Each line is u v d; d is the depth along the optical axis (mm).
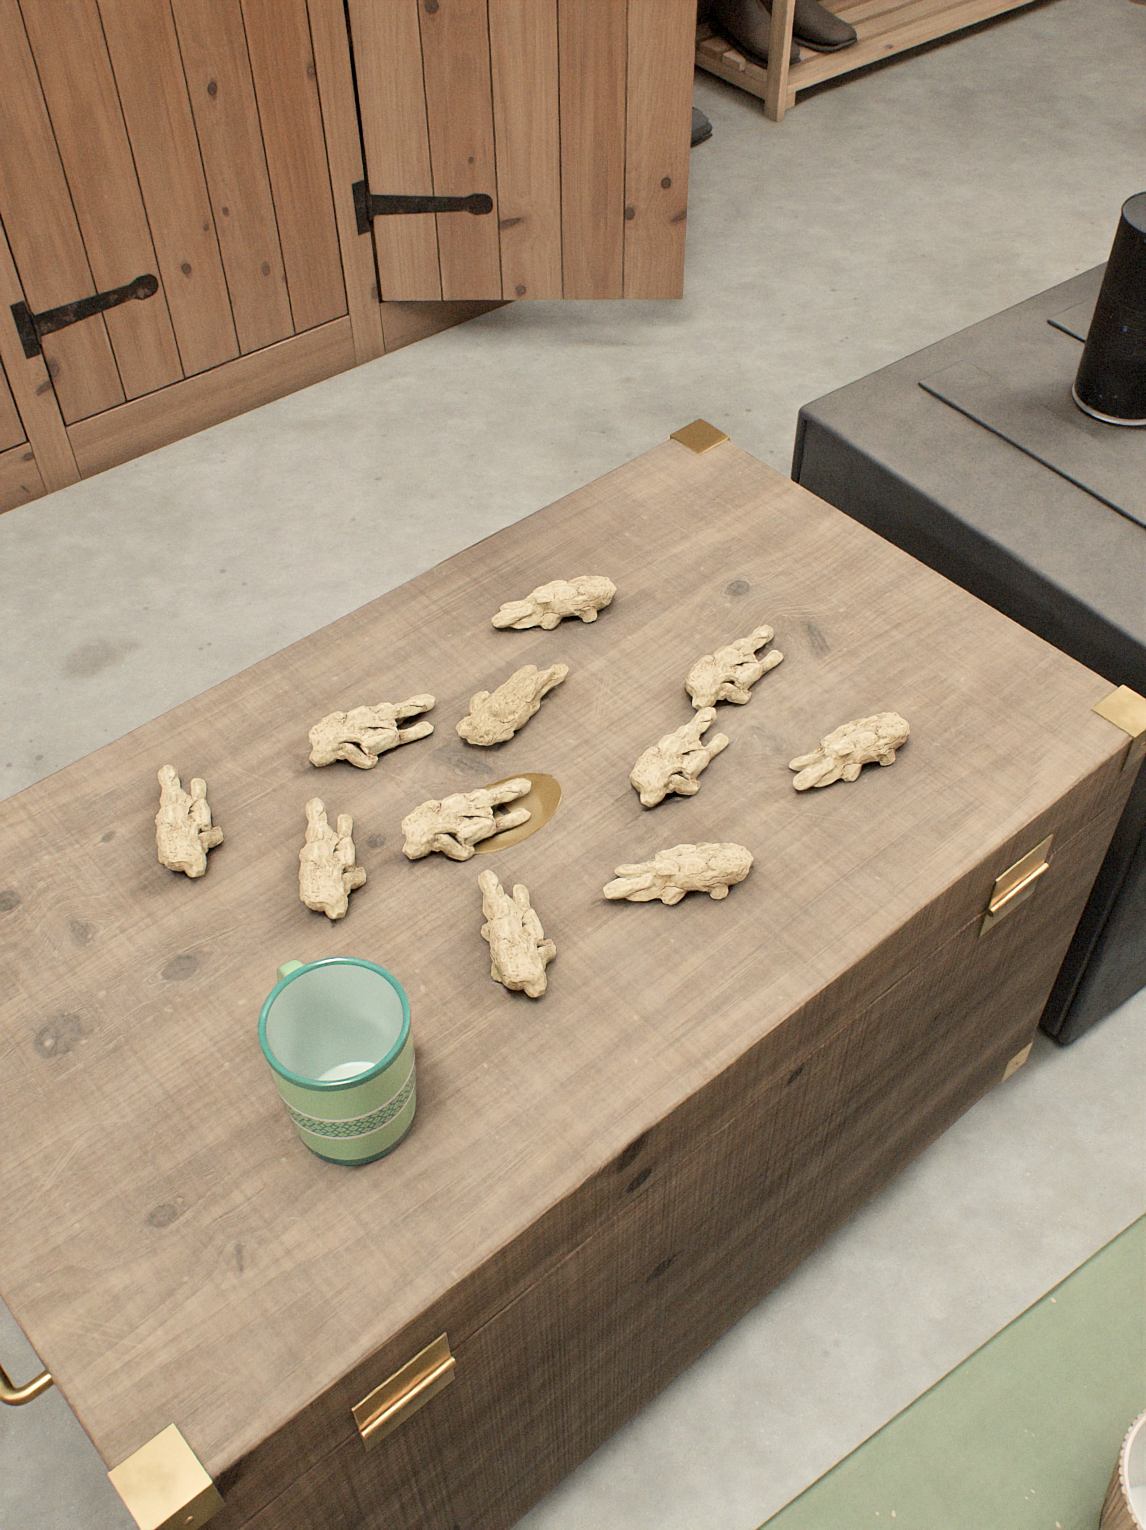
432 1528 1139
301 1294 891
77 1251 910
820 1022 1071
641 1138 964
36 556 2344
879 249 2945
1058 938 1394
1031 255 2925
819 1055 1113
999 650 1254
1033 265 2900
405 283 2607
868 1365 1499
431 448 2523
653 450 1443
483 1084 984
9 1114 972
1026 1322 1003
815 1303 1542
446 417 2582
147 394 2456
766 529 1362
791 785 1156
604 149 2429
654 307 2811
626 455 2506
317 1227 919
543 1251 962
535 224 2525
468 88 2357
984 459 1504
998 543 1420
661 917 1073
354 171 2445
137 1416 845
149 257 2310
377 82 2351
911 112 3339
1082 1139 1663
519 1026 1013
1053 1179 1631
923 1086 1372
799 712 1208
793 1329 1524
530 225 2527
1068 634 1395
